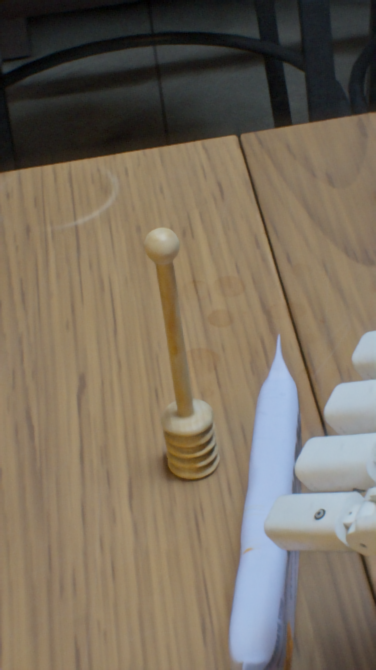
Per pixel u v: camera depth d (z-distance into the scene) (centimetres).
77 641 48.1
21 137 230.6
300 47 244.3
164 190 70.5
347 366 58.0
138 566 50.5
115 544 51.5
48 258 66.9
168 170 72.0
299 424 48.9
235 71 240.1
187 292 63.4
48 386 59.2
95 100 237.8
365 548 35.1
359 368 40.3
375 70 186.1
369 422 38.3
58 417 57.6
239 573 42.6
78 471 54.8
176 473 53.7
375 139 72.0
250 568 42.5
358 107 165.8
